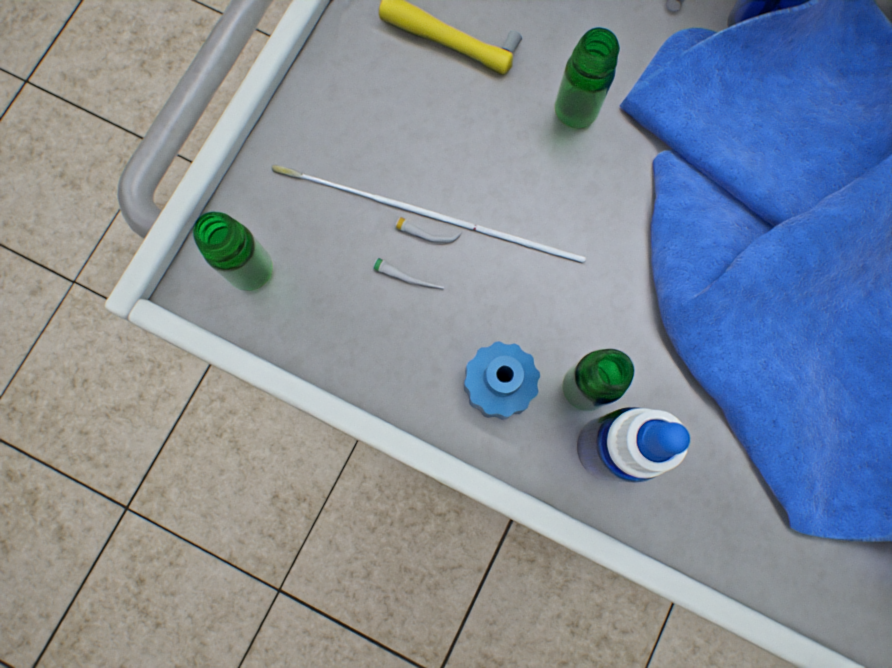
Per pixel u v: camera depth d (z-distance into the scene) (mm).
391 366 302
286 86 328
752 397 285
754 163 307
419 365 302
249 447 1226
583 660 1158
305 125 324
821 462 286
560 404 298
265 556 1189
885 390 292
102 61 1373
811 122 313
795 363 289
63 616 1171
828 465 288
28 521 1200
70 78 1365
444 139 323
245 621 1169
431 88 328
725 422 297
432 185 318
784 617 282
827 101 317
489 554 1191
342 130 323
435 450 283
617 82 329
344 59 331
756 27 304
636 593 1179
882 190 276
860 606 283
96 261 1292
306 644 1162
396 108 326
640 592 1180
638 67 330
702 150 308
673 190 306
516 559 1190
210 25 1389
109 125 1346
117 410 1238
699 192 309
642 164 320
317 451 1225
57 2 1398
